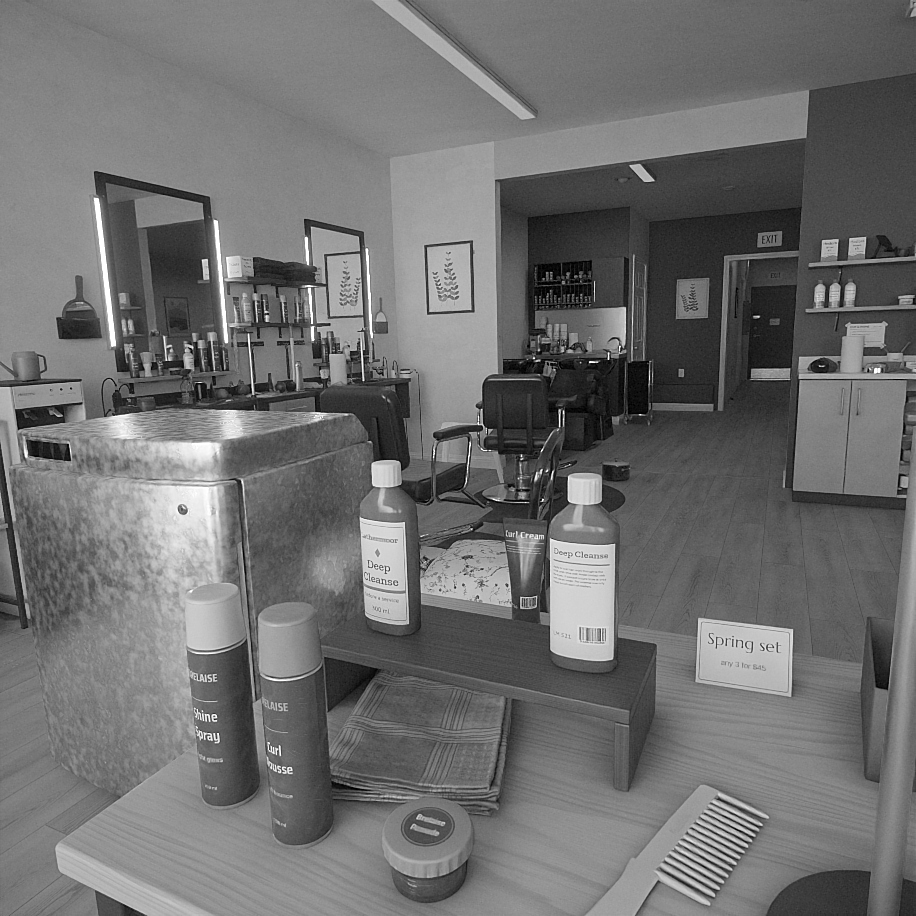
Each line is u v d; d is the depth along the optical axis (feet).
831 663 2.654
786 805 1.873
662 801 1.903
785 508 14.474
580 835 1.783
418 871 1.546
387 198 19.399
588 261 28.232
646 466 19.350
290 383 14.800
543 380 14.394
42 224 10.467
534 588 2.867
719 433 25.069
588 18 11.095
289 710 1.688
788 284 48.578
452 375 19.721
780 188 25.144
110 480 5.019
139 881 1.673
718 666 2.520
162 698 5.219
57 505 5.325
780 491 15.981
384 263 19.438
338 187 17.269
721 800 1.899
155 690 5.229
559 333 29.869
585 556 2.038
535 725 2.289
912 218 14.346
